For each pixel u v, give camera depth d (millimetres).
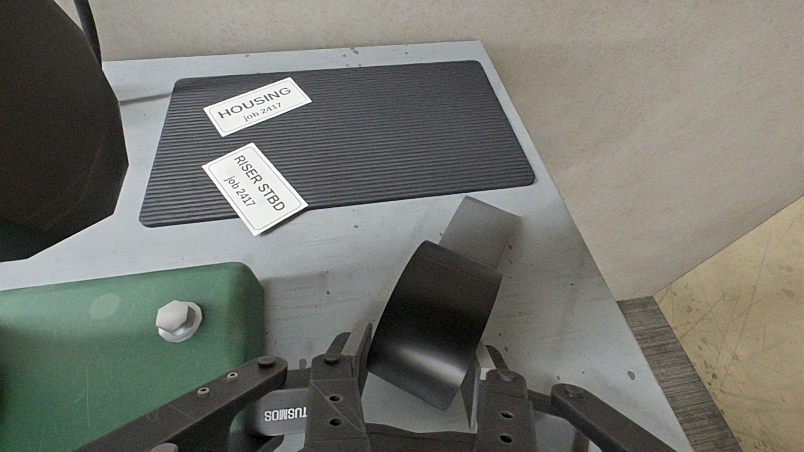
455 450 79
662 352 1103
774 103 509
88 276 198
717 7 371
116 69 298
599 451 162
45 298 154
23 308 152
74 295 156
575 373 180
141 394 136
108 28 294
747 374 929
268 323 188
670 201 693
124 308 153
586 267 214
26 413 131
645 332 1136
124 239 212
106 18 288
